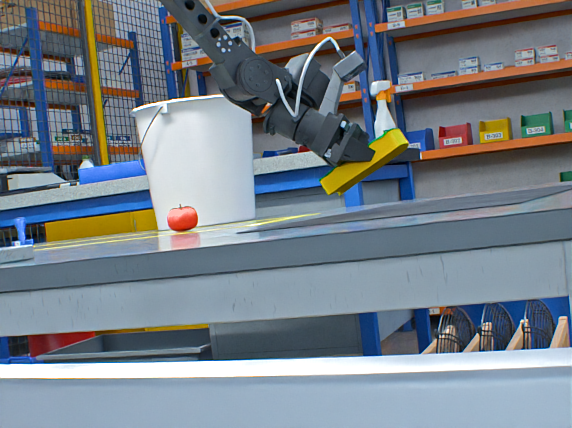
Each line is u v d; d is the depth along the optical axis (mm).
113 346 3140
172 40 5662
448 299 780
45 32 4251
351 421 71
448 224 766
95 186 2487
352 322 2333
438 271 782
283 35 5402
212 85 5587
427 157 4672
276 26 5413
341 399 71
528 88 4924
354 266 808
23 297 937
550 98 4886
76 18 4838
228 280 852
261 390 74
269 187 2341
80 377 84
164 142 1828
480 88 4970
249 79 1268
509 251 759
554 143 4839
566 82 4849
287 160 2284
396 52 5170
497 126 4762
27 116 6090
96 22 5029
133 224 3845
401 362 72
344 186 1305
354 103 5217
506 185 5006
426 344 2841
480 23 4931
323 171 2287
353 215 1234
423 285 787
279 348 2409
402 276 793
